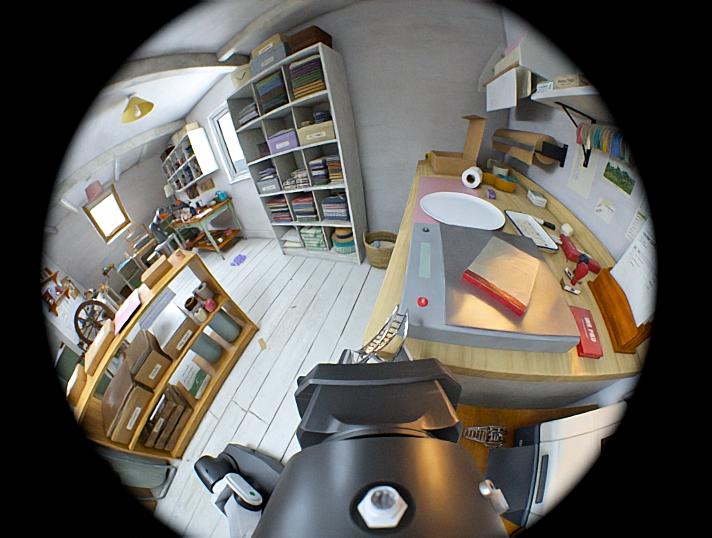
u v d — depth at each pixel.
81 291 1.043
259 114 1.017
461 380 0.247
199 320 0.921
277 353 1.186
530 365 0.156
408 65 0.681
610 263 0.155
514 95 0.315
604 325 0.122
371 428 0.059
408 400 0.081
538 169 0.499
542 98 0.183
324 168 1.221
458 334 0.190
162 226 2.824
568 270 0.225
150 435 0.417
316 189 1.321
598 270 0.187
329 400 0.087
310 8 0.374
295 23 0.512
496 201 0.514
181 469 0.471
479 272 0.225
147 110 0.539
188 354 1.219
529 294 0.177
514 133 0.501
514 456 0.119
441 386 0.089
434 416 0.065
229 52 0.545
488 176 0.632
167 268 0.723
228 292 1.776
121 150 0.754
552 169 0.394
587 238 0.243
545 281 0.192
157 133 1.105
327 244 1.756
